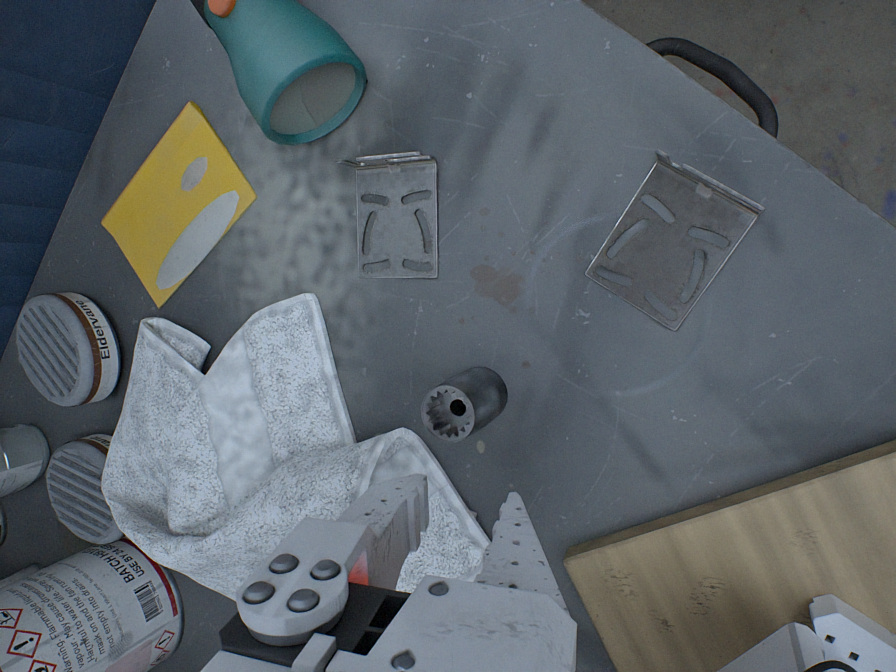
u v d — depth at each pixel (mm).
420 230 315
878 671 225
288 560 122
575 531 300
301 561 124
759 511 247
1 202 436
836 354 244
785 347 251
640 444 282
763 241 250
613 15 1092
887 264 233
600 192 276
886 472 226
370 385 341
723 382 263
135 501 373
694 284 264
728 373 262
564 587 305
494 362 308
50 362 405
